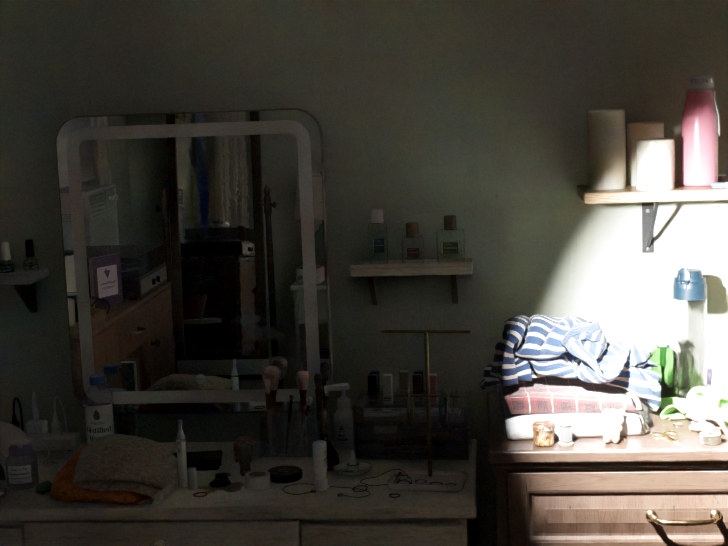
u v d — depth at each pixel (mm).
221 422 2893
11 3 2793
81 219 2784
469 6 2709
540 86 2721
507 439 2407
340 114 2766
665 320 2771
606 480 2339
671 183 2544
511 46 2713
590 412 2419
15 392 2925
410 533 2392
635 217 2744
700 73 2688
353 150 2776
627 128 2664
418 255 2703
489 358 2818
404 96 2749
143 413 2838
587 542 2359
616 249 2758
